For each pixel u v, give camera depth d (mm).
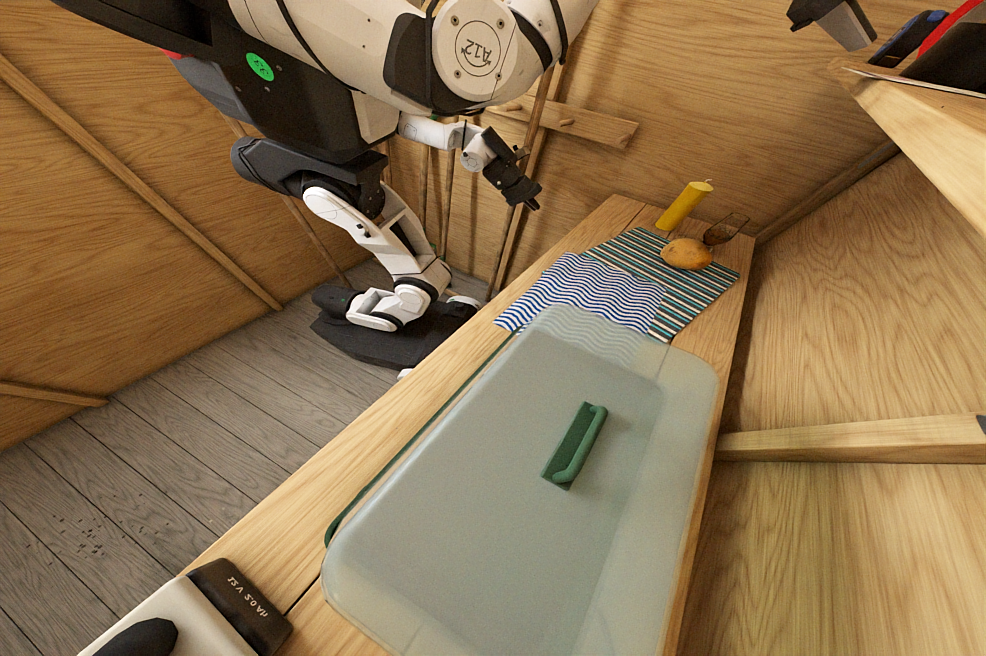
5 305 742
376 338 1194
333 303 1098
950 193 106
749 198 780
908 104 177
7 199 647
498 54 242
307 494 314
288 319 1391
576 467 173
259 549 281
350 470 333
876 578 221
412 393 402
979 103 206
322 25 230
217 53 264
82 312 869
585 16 257
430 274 812
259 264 1212
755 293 677
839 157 641
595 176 924
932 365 285
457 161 1124
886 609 207
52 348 867
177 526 866
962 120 132
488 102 289
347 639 251
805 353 429
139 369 1103
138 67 671
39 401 925
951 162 116
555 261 637
